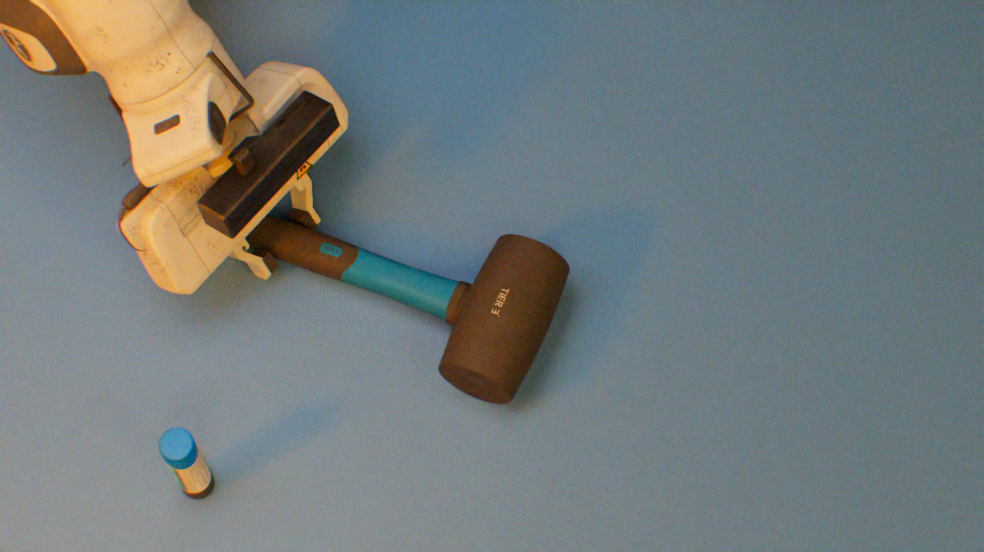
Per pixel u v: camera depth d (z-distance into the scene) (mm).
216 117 1543
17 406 1655
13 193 1727
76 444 1641
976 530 1585
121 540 1610
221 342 1669
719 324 1657
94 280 1694
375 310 1674
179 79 1537
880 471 1606
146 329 1675
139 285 1690
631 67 1747
